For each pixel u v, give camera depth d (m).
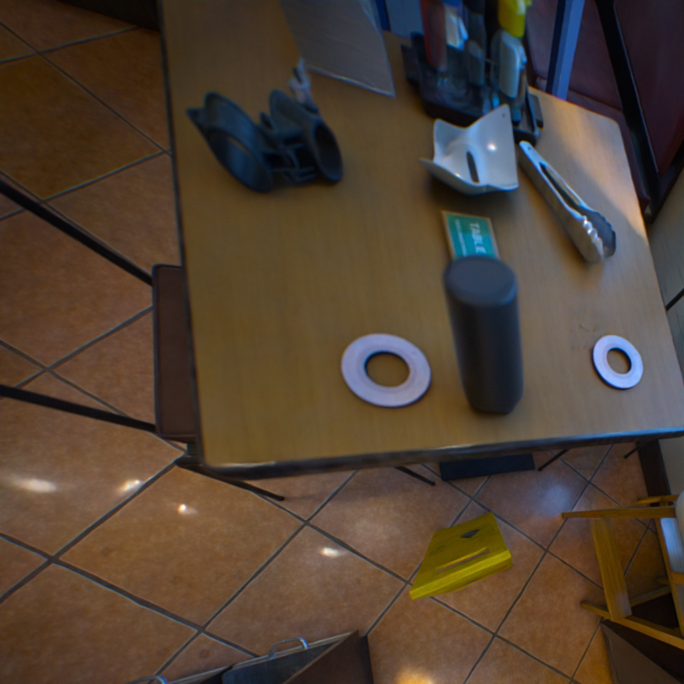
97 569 0.672
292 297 0.270
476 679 0.911
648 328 0.424
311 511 0.831
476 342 0.209
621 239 0.433
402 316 0.302
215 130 0.231
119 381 0.734
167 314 0.431
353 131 0.315
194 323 0.242
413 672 0.856
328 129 0.270
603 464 1.200
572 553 1.090
